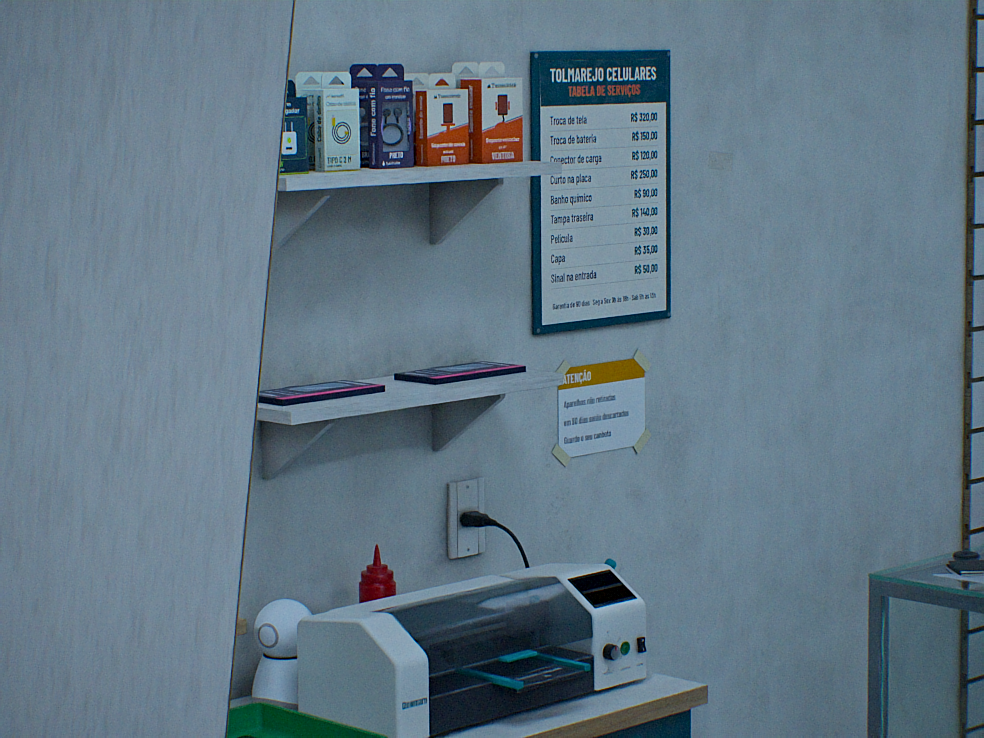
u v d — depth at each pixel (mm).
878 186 4603
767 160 4369
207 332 1382
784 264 4427
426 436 3842
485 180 3713
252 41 1352
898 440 4713
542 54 3939
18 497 1320
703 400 4301
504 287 3935
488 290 3910
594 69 4025
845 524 4618
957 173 4776
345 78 3533
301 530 3678
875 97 4574
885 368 4665
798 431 4495
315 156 3516
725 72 4270
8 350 1291
